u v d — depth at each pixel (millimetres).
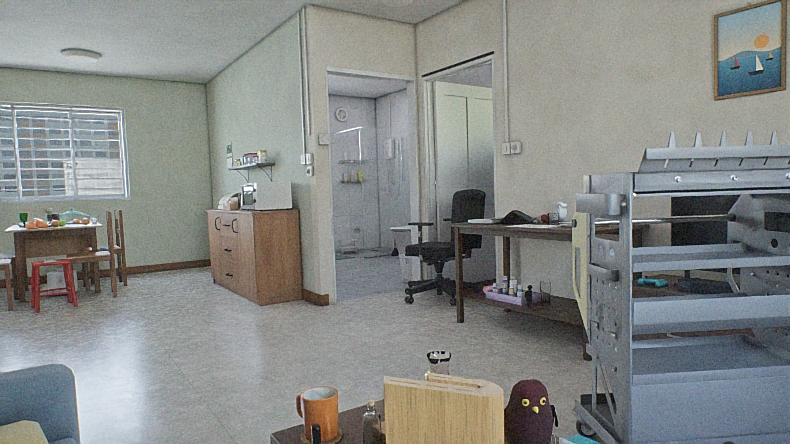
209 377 2792
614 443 1637
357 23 4568
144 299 5019
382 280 5667
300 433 1153
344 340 3416
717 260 1574
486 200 5361
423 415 777
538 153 3792
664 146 3009
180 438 2090
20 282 5050
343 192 8491
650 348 1940
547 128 3708
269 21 4687
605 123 3319
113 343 3508
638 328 1594
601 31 3295
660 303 1574
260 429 2152
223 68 6353
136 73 6437
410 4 4379
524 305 3396
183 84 7006
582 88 3443
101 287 5787
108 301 4973
